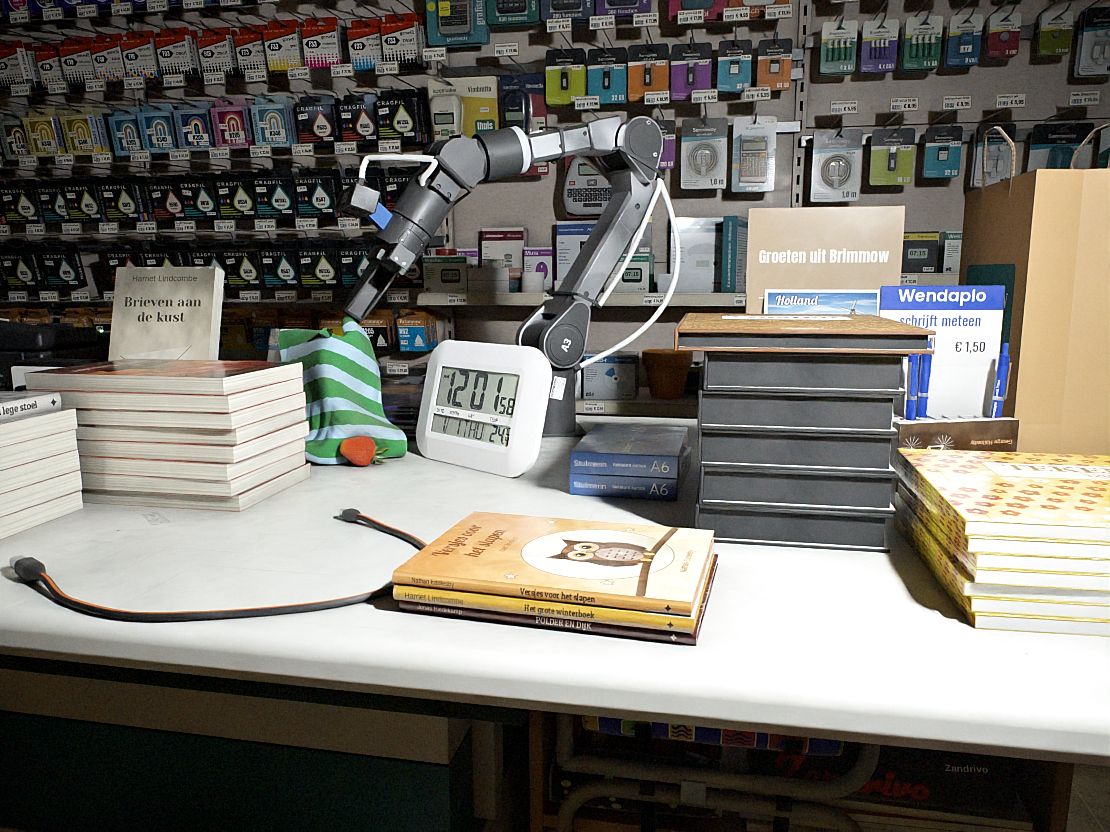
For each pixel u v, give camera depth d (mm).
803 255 1098
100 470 765
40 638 522
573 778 1067
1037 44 2152
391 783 831
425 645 480
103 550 643
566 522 623
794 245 1098
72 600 530
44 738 910
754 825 1033
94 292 2834
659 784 989
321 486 836
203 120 2408
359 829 848
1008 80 2180
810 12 2228
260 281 2476
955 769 973
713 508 652
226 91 2615
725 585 567
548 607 492
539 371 855
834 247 1089
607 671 453
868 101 2256
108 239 2788
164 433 751
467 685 468
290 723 842
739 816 1043
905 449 690
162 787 889
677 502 773
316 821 857
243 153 2522
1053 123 2177
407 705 491
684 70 2151
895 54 2046
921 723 420
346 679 483
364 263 2369
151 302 1026
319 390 934
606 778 1061
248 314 2555
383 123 2296
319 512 745
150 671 524
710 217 2390
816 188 2134
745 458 647
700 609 505
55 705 899
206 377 730
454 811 835
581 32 2373
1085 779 2017
